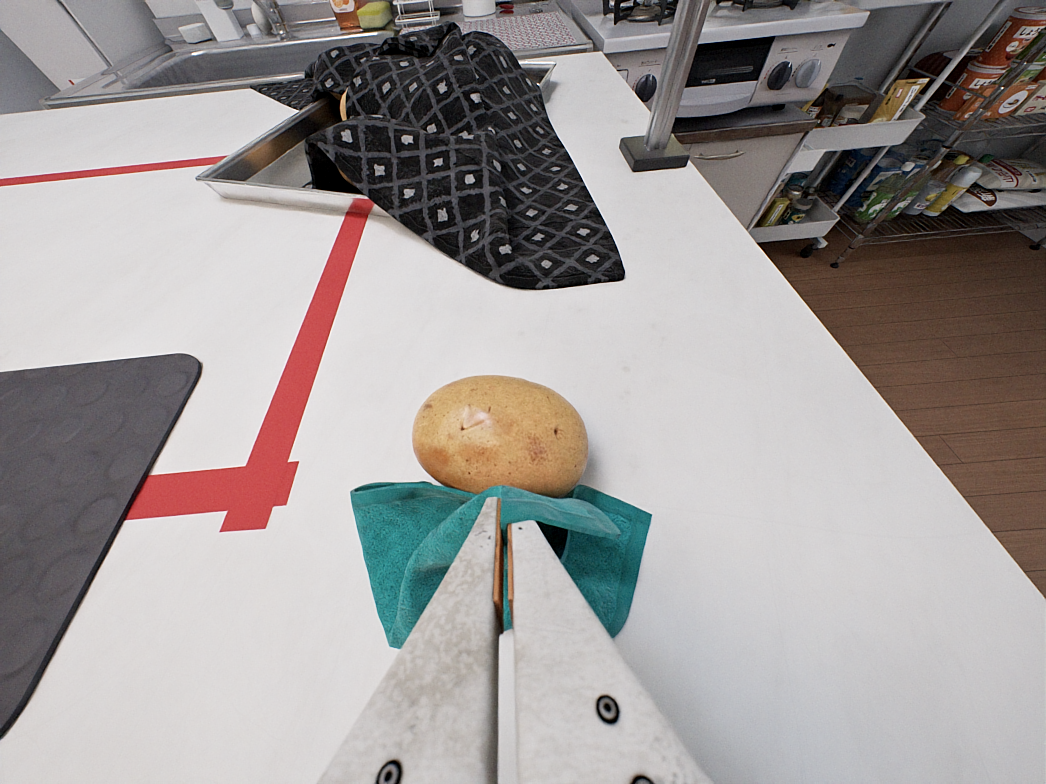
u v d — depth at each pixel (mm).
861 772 113
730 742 119
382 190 296
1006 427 984
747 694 126
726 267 258
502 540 99
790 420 185
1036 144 1356
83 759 127
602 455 181
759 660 131
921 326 1206
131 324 265
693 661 132
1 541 172
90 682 140
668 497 167
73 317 274
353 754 50
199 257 311
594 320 236
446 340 234
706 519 160
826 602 139
